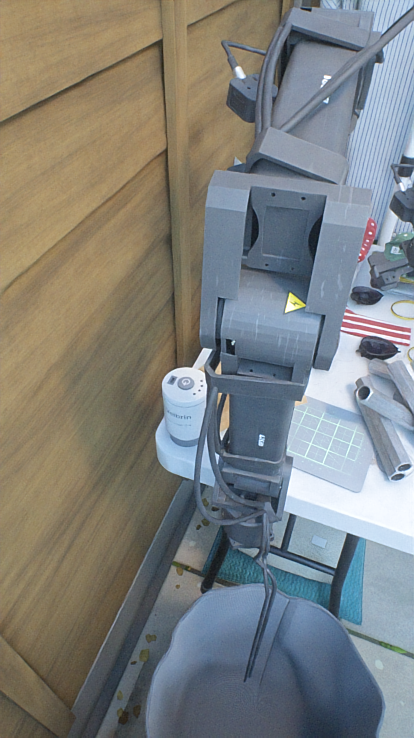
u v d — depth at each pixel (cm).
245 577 121.1
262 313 29.3
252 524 54.3
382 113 101.5
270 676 108.3
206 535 135.5
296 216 26.8
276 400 36.2
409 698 109.3
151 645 115.7
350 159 109.0
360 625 115.9
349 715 84.5
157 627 118.5
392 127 103.0
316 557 114.7
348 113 31.0
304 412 73.0
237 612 90.0
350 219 24.8
